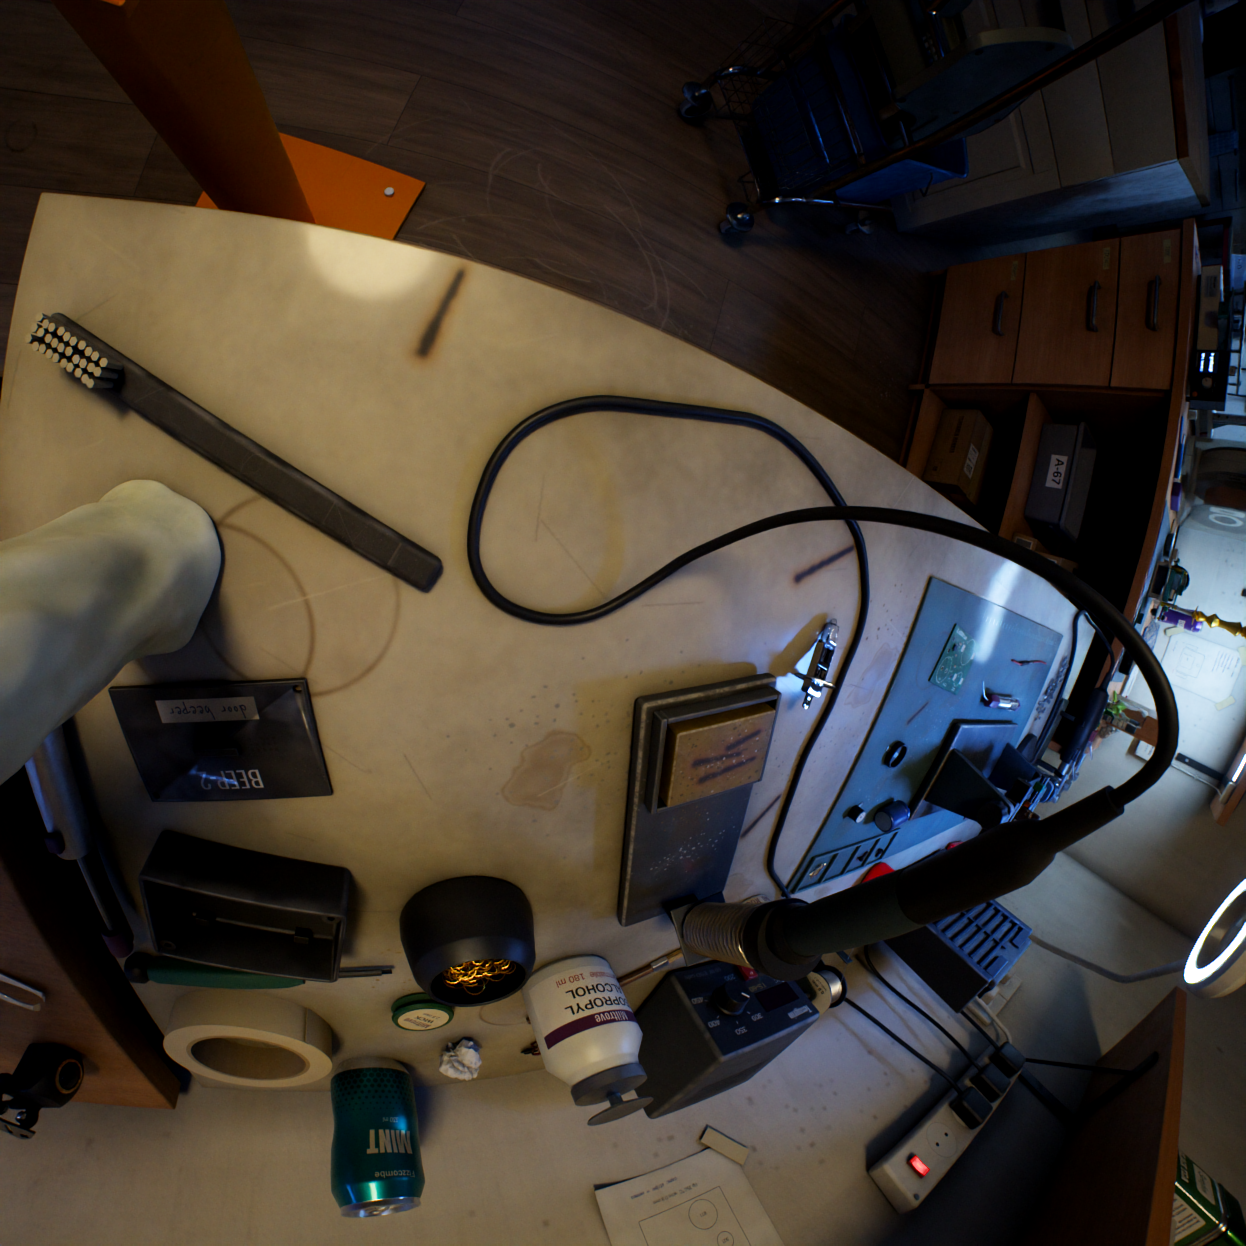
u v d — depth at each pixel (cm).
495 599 16.5
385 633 15.8
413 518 15.0
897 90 34.6
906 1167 22.1
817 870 33.8
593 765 21.2
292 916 17.5
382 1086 21.4
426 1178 20.6
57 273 7.1
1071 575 7.0
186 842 14.2
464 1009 24.8
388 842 18.5
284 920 17.4
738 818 25.2
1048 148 50.7
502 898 20.1
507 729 18.9
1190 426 58.9
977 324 93.2
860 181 61.8
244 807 15.4
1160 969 24.1
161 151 39.3
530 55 55.4
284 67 41.3
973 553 29.0
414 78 51.0
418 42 47.6
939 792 35.6
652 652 20.4
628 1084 19.0
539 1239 17.7
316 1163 18.7
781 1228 19.3
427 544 15.4
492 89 56.8
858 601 24.8
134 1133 14.1
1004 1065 30.8
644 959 29.7
